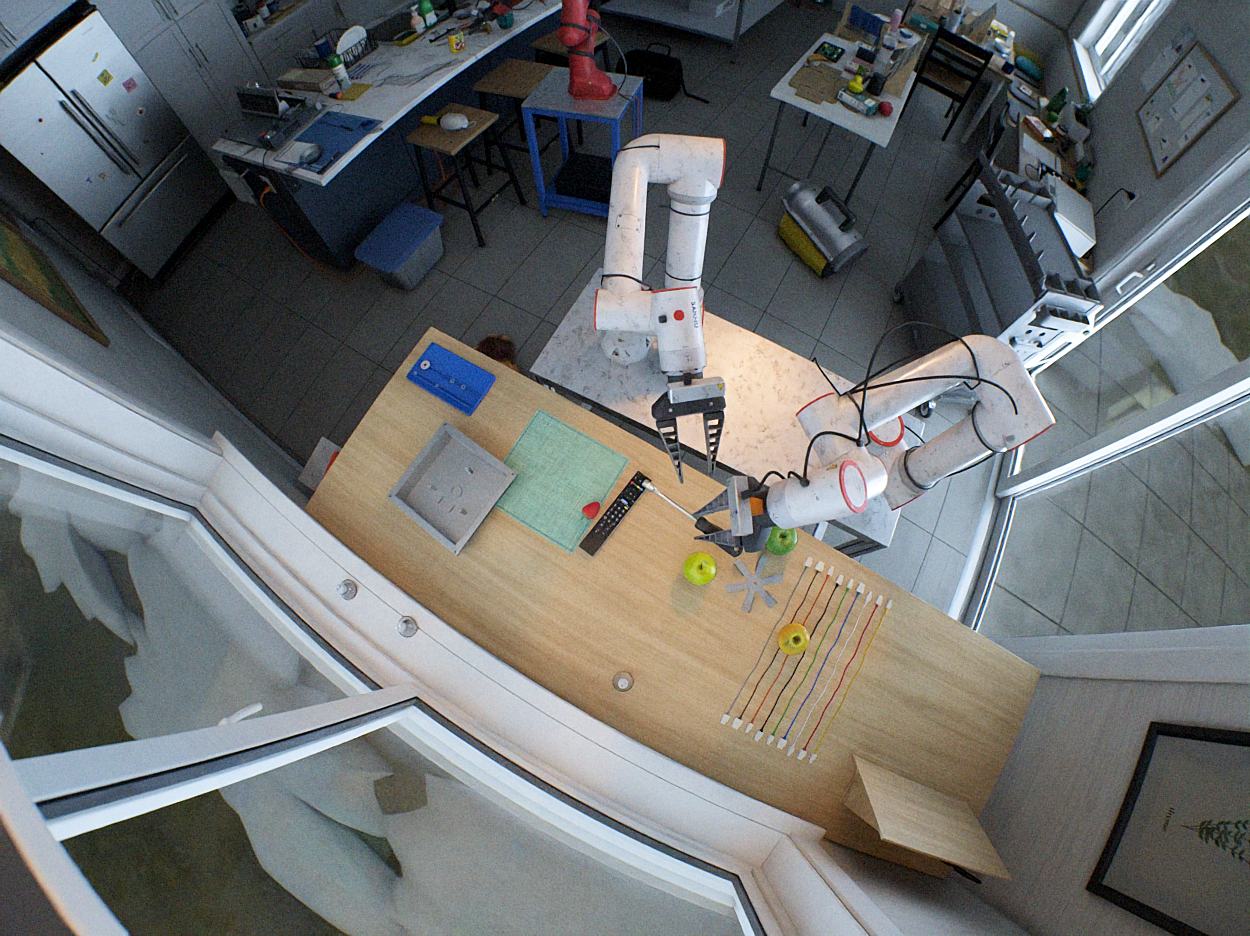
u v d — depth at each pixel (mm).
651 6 3085
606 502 1253
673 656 1146
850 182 2723
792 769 1060
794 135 2849
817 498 699
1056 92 2512
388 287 2463
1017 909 703
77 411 668
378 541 1219
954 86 2556
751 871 872
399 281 2340
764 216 2602
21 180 1505
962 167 2863
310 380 2307
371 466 1277
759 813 937
